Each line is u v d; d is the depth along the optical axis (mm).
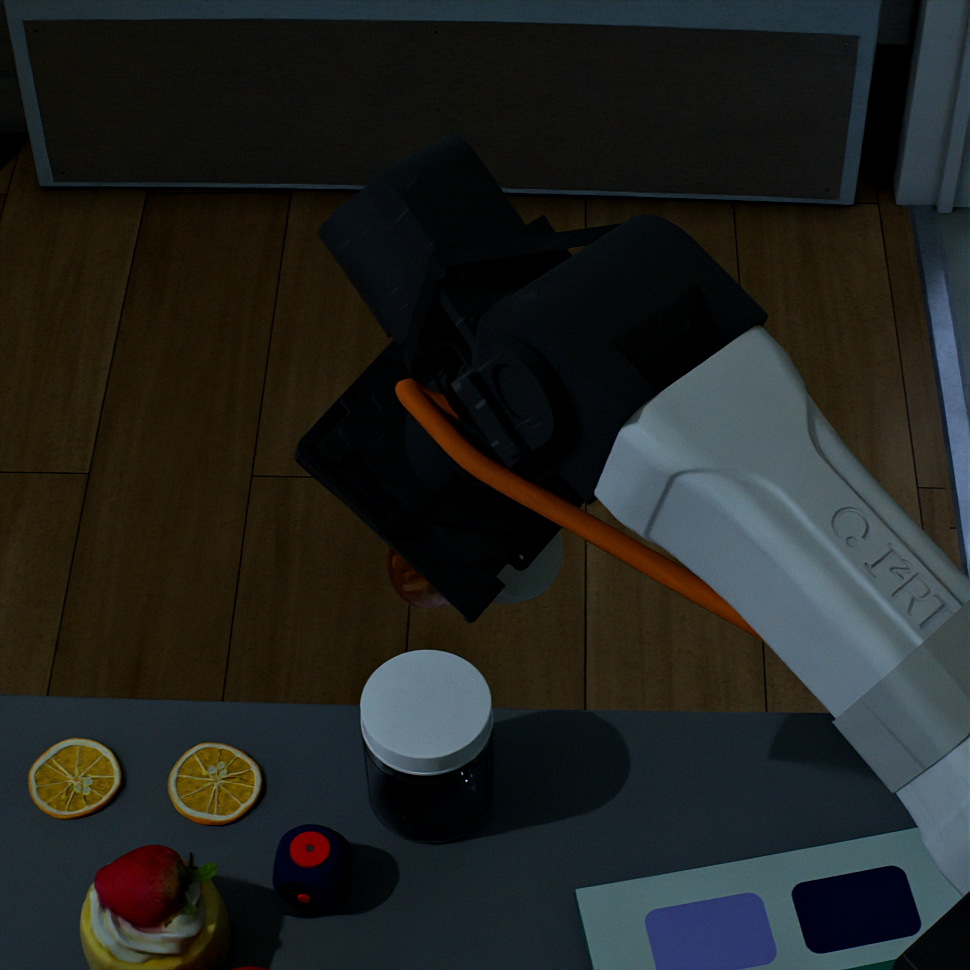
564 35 2375
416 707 1100
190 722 1199
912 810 662
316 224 2548
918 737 637
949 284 2471
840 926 1102
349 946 1106
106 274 2500
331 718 1200
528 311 678
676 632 2153
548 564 937
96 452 2319
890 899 1111
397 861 1139
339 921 1116
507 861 1139
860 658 646
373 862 1139
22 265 2513
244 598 2188
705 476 660
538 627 2159
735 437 664
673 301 686
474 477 794
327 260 2507
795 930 1101
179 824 1155
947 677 632
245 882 1132
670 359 687
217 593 2192
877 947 1093
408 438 840
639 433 664
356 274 763
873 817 1152
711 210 2555
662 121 2463
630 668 2125
